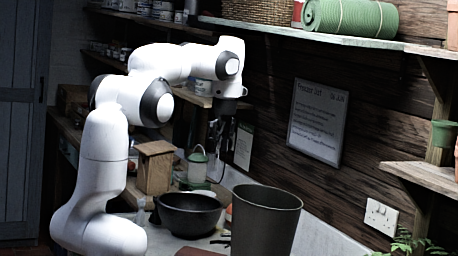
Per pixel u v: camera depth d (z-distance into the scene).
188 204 2.560
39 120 4.131
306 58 2.488
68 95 4.246
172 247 2.302
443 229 1.846
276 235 1.917
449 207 1.779
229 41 1.875
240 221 1.964
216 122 1.908
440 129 1.654
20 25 3.963
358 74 2.203
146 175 2.756
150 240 2.344
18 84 4.033
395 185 2.030
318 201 2.400
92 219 1.485
